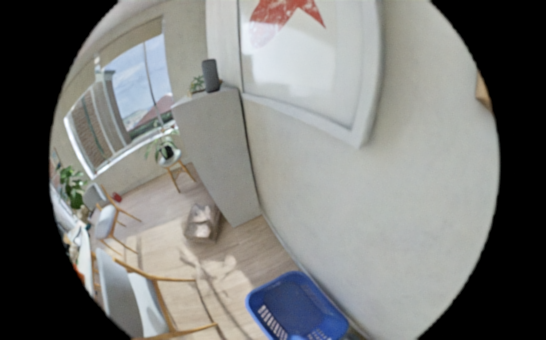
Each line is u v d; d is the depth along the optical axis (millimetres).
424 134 70
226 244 903
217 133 542
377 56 64
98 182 721
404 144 98
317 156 256
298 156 319
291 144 327
